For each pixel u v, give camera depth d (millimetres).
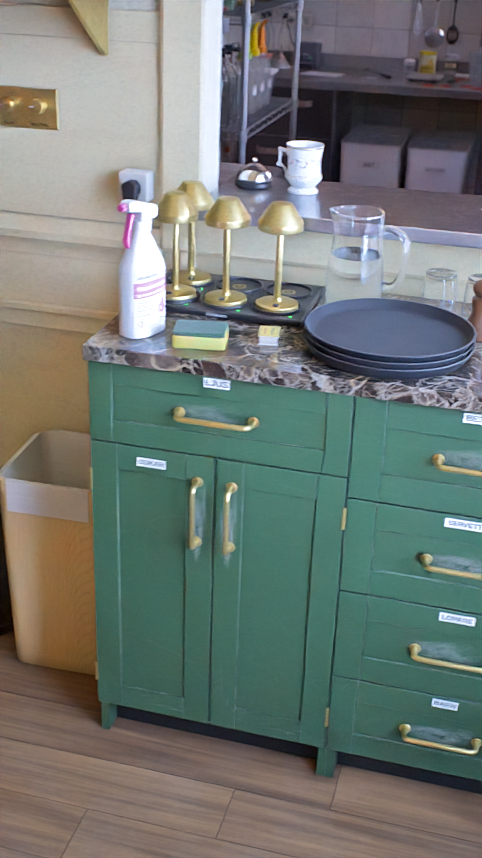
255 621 2148
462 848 2120
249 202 2298
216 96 2321
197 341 1954
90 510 2355
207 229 2339
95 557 2183
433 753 2161
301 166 2343
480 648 2036
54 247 2453
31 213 2442
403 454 1914
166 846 2102
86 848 2091
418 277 2256
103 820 2157
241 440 1984
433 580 1999
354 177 5571
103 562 2183
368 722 2177
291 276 2340
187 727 2392
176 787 2244
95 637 2513
